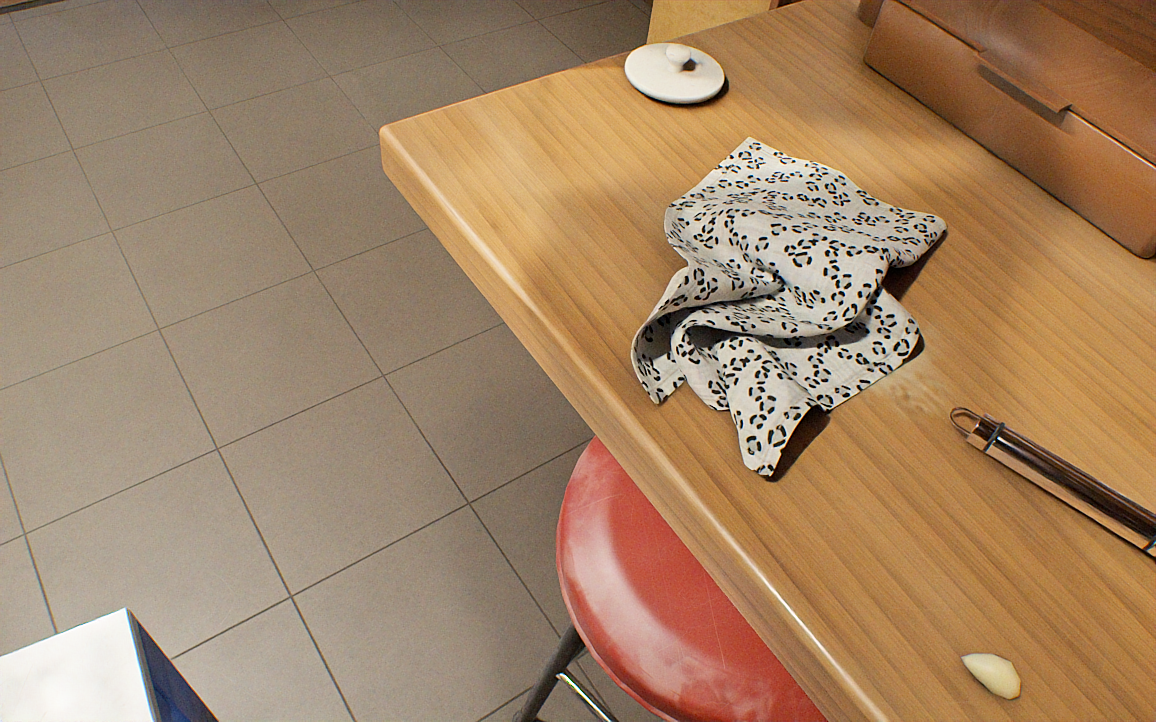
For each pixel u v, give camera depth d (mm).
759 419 417
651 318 427
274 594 1238
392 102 2020
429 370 1524
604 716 942
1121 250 554
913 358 475
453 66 2138
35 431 1371
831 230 480
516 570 1298
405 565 1287
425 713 1153
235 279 1620
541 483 1399
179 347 1506
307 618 1221
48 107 1901
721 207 508
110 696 438
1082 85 559
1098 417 460
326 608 1233
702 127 596
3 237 1636
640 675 645
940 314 499
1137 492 430
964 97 607
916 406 453
